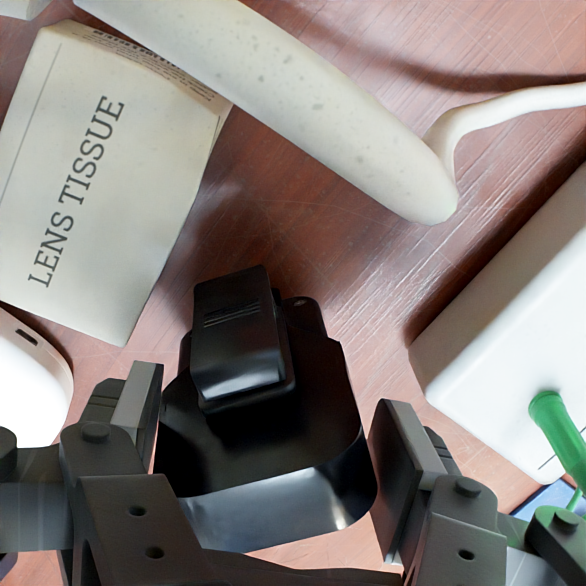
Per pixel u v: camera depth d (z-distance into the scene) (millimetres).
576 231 157
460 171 174
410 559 127
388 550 136
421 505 125
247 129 168
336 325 208
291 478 134
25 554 275
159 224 157
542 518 115
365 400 227
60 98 136
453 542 94
